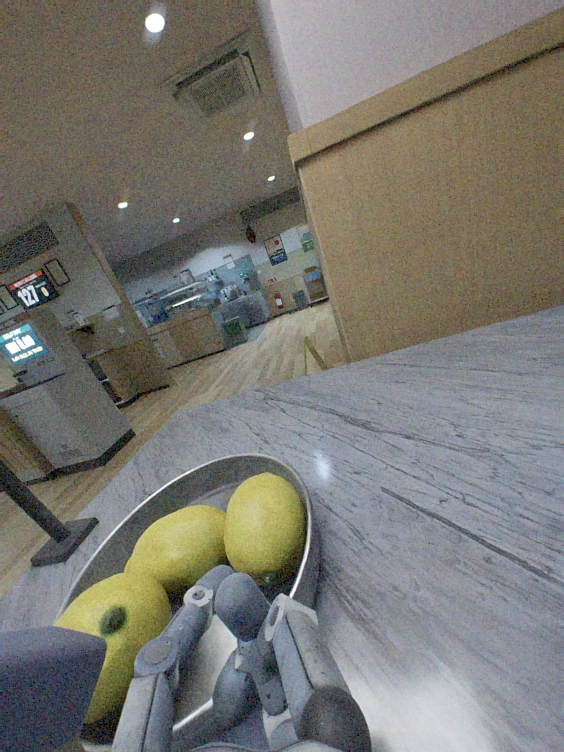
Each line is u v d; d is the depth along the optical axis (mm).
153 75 2087
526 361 380
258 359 4037
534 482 225
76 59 1747
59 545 349
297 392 555
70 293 3883
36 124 2112
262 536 197
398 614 178
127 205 4107
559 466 229
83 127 2326
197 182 4245
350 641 174
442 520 223
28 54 1607
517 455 253
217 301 7233
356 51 440
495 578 177
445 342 527
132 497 414
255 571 192
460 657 151
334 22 428
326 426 408
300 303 6960
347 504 270
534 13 403
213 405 655
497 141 451
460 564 191
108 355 4060
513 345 431
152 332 5526
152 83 2156
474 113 439
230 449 443
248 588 123
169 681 108
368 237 530
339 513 264
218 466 349
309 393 531
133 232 5345
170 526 227
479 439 286
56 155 2527
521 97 425
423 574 194
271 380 3017
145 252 7069
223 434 500
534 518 201
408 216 509
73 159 2670
